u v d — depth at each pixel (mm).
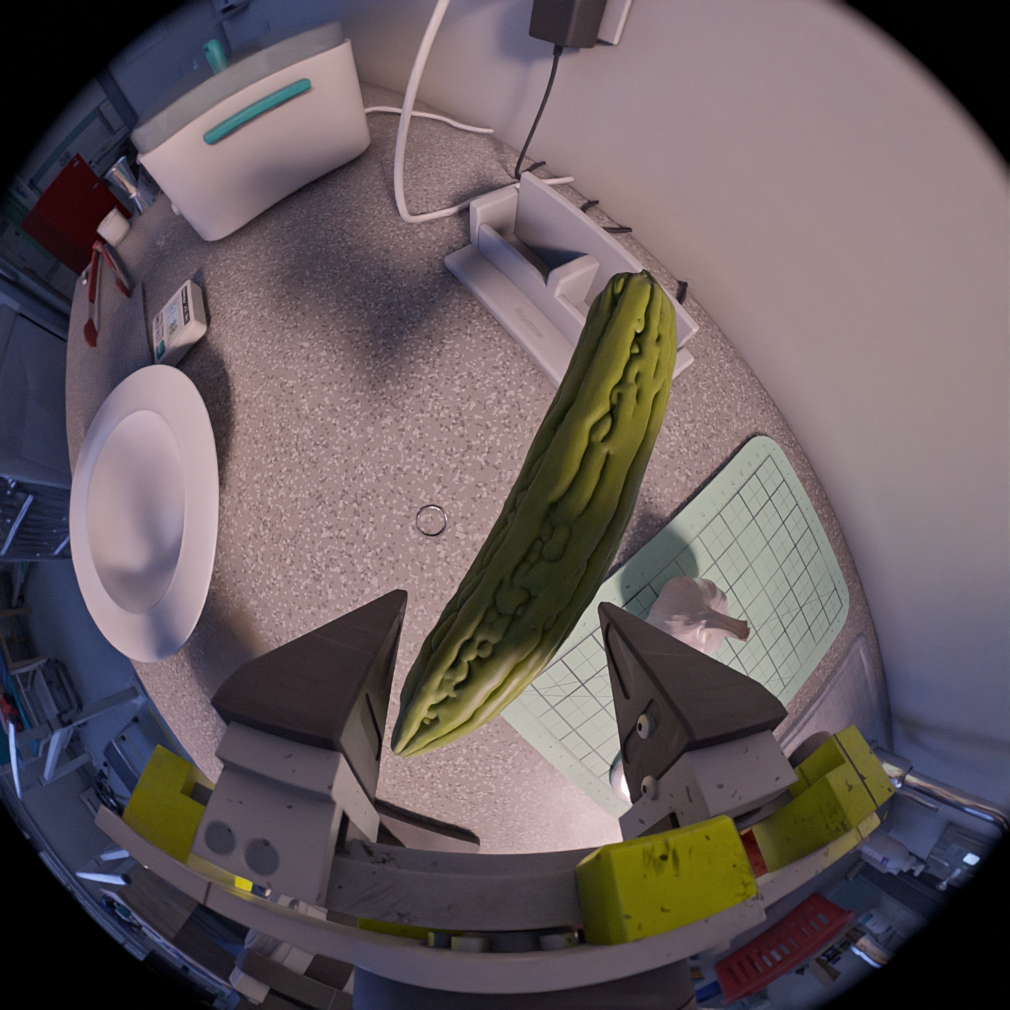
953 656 133
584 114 176
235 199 185
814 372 197
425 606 211
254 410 213
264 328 219
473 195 247
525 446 227
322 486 213
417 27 140
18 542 361
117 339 198
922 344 101
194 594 158
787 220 135
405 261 234
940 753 134
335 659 62
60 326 669
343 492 214
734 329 241
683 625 179
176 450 190
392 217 238
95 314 199
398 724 89
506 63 160
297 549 207
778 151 101
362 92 266
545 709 207
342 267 230
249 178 176
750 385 250
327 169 227
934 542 146
